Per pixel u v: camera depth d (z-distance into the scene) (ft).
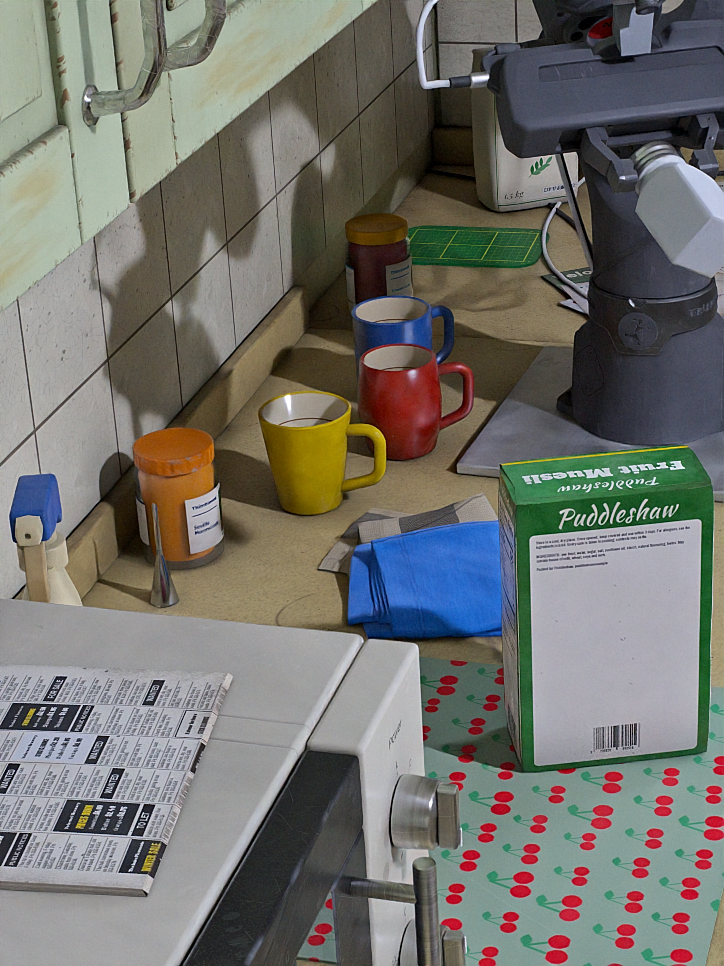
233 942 3.023
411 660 3.731
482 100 8.472
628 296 6.326
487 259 8.125
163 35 3.148
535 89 4.847
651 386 6.412
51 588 4.636
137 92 3.189
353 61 8.005
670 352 6.377
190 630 3.840
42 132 3.129
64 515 5.784
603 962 4.297
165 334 6.392
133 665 3.737
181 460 5.816
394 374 6.398
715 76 4.930
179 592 5.847
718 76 4.931
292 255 7.489
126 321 6.095
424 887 3.404
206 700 3.590
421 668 5.392
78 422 5.826
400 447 6.503
